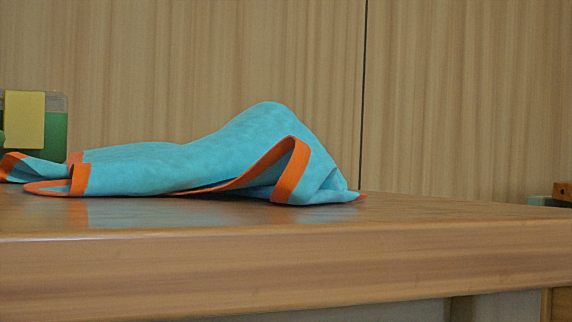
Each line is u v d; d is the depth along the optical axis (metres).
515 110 1.461
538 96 1.487
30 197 0.485
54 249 0.343
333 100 1.276
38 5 1.054
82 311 0.350
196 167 0.516
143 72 1.126
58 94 1.071
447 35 1.380
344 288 0.414
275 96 1.227
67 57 1.075
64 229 0.348
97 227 0.359
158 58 1.136
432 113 1.370
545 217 0.486
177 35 1.148
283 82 1.232
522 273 0.474
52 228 0.349
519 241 0.471
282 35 1.228
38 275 0.341
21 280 0.337
